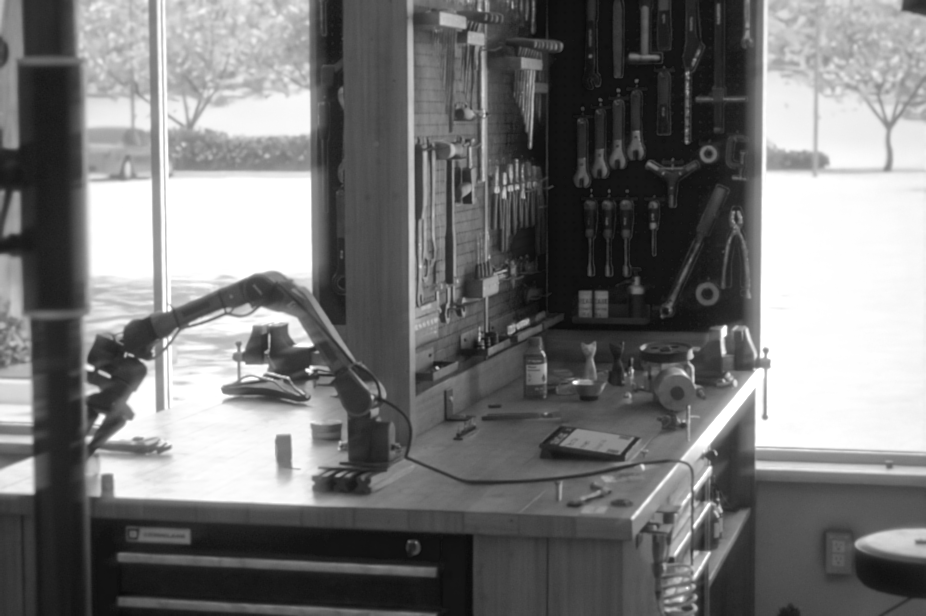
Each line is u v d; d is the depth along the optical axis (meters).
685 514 4.508
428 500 3.772
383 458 3.943
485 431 4.597
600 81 5.810
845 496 5.917
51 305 2.412
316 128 6.012
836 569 5.899
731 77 5.724
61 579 2.451
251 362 5.540
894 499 5.886
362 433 3.940
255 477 4.021
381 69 4.330
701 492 4.778
